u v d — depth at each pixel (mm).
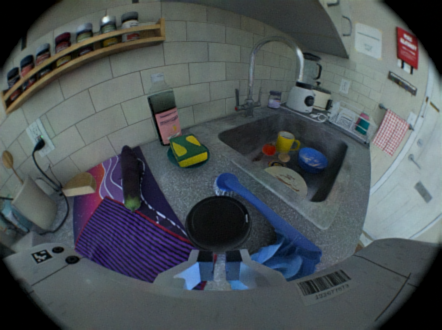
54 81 112
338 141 450
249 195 214
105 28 102
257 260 128
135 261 148
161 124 336
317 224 192
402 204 375
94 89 215
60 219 169
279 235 174
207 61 363
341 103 687
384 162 530
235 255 69
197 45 303
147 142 415
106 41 130
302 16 181
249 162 327
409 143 279
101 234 171
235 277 60
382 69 256
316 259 121
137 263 146
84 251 133
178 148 299
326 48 436
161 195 254
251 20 303
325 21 151
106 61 189
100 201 230
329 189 268
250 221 113
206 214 122
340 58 480
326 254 146
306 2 93
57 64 80
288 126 640
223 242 99
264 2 155
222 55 373
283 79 649
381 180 574
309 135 564
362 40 234
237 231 107
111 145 339
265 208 199
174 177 296
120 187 266
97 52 130
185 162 283
